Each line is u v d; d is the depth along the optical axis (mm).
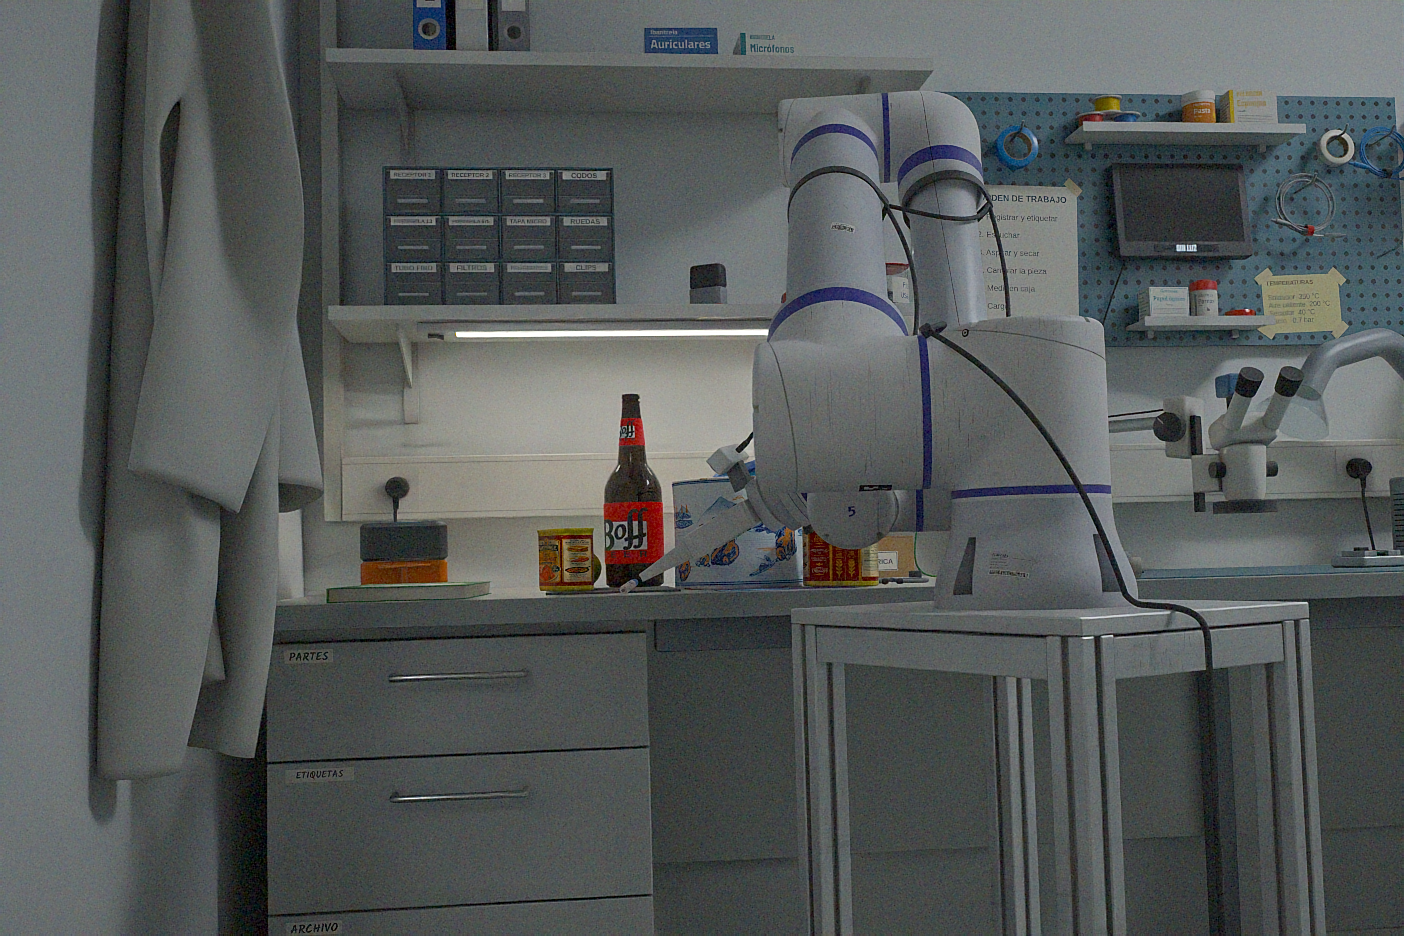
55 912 1122
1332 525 2477
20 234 1075
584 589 1798
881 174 1842
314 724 1665
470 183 2135
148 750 1224
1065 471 1306
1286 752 1271
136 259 1285
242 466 1299
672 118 2388
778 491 1396
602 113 2374
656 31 2228
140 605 1226
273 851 1650
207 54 1339
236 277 1329
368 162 2323
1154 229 2416
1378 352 2301
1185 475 2397
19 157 1076
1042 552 1292
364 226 2316
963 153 1766
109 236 1294
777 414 1337
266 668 1348
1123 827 2338
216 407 1267
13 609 1047
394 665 1680
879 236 1622
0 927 1011
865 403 1328
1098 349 1341
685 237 2377
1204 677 2338
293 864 1652
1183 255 2414
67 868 1151
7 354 1045
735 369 2372
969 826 2308
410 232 2234
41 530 1107
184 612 1244
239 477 1295
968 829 2307
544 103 2309
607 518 1951
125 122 1314
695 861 2252
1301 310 2477
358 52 2099
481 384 2321
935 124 1789
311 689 1667
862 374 1337
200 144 1286
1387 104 2523
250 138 1354
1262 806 1291
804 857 1428
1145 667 1165
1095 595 1283
